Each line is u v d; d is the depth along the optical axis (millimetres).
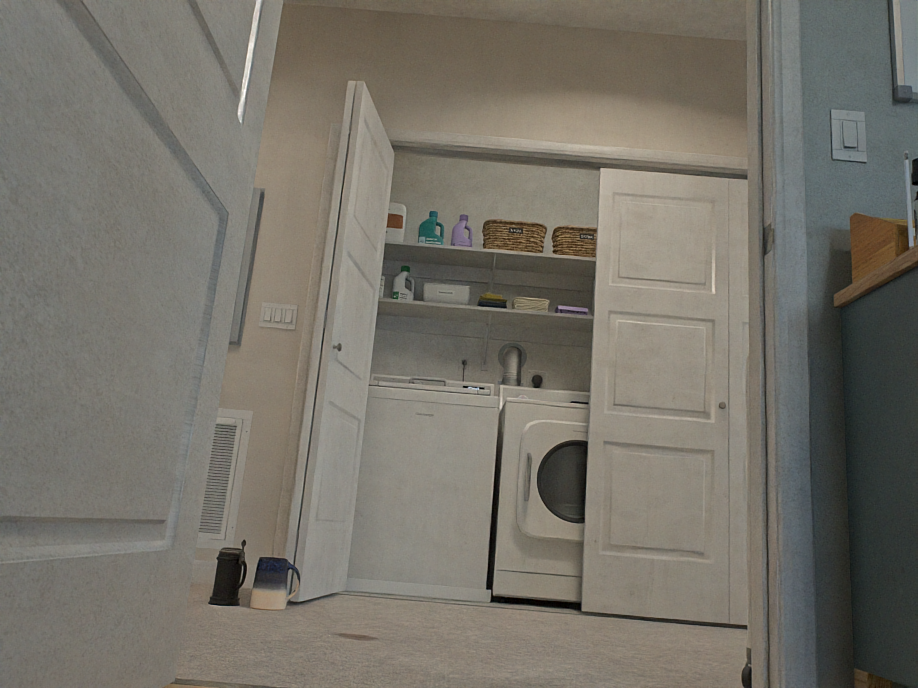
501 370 4429
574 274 4531
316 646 1846
